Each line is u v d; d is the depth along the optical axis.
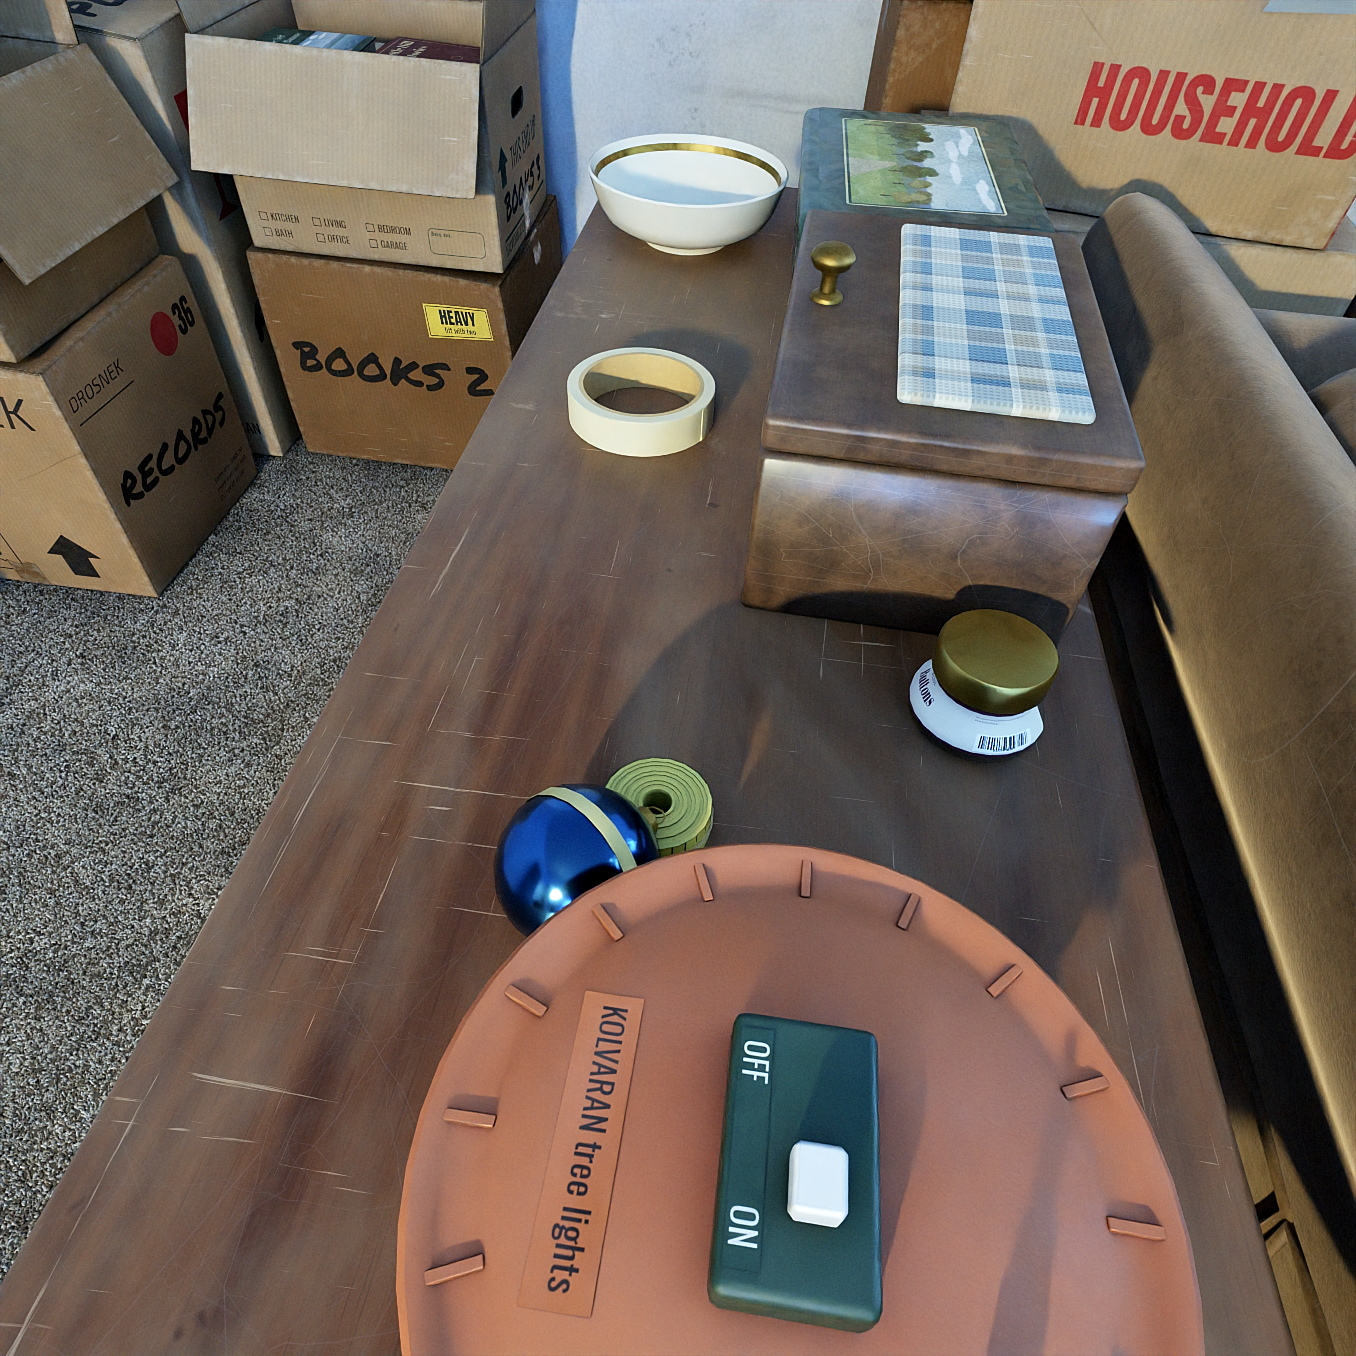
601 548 0.513
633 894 0.268
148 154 1.377
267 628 1.534
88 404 1.356
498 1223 0.209
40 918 1.162
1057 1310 0.202
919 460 0.404
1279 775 0.412
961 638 0.406
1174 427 0.567
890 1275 0.205
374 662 0.445
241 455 1.746
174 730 1.373
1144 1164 0.224
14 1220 0.944
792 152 1.772
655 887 0.270
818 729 0.428
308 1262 0.277
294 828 0.379
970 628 0.411
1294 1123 0.430
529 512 0.533
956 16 1.231
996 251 0.519
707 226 0.732
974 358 0.433
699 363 0.662
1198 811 0.549
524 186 1.635
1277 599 0.440
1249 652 0.449
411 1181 0.214
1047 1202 0.217
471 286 1.581
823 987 0.250
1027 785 0.411
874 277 0.503
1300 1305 0.423
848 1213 0.199
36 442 1.348
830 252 0.460
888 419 0.403
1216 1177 0.304
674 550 0.515
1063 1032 0.246
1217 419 0.531
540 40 1.698
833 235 0.540
